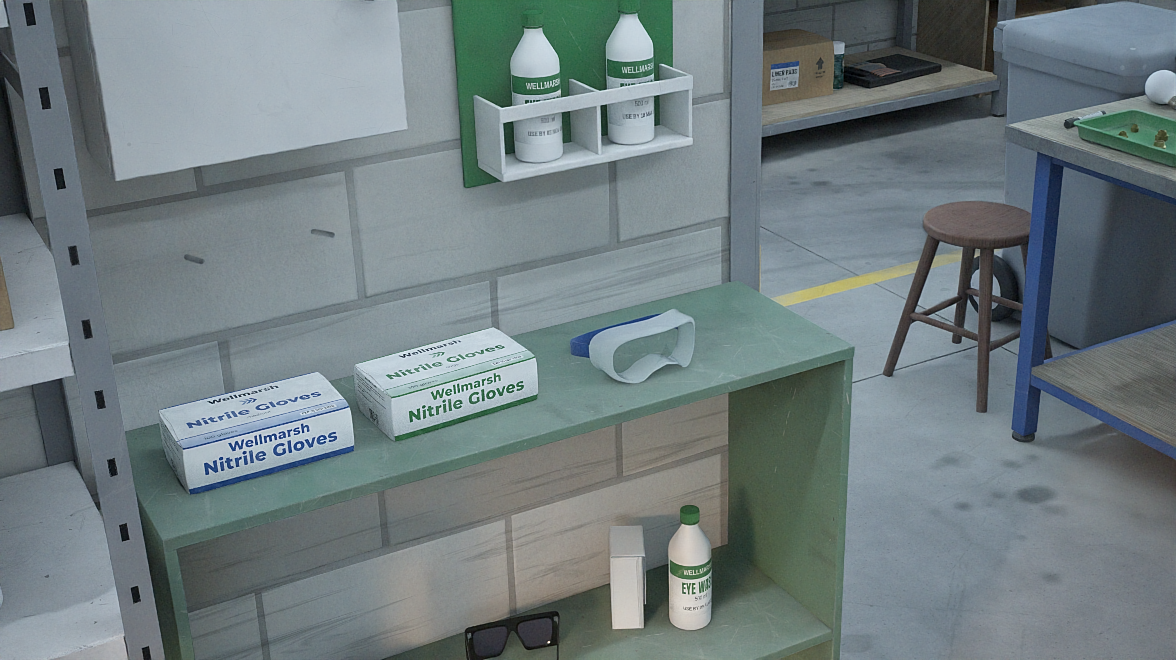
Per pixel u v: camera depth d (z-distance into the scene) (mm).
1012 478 3558
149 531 1788
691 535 2283
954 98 6142
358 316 2082
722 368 2081
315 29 1750
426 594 2303
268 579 2158
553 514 2369
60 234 1402
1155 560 3220
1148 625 3008
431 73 2008
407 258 2086
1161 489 3489
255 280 1989
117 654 1584
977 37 6504
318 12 1745
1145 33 3837
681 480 2473
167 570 1736
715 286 2354
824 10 6564
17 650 1564
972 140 6015
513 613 2400
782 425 2325
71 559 1722
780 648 2287
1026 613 3059
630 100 2076
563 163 2043
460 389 1937
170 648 1852
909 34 6720
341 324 2073
